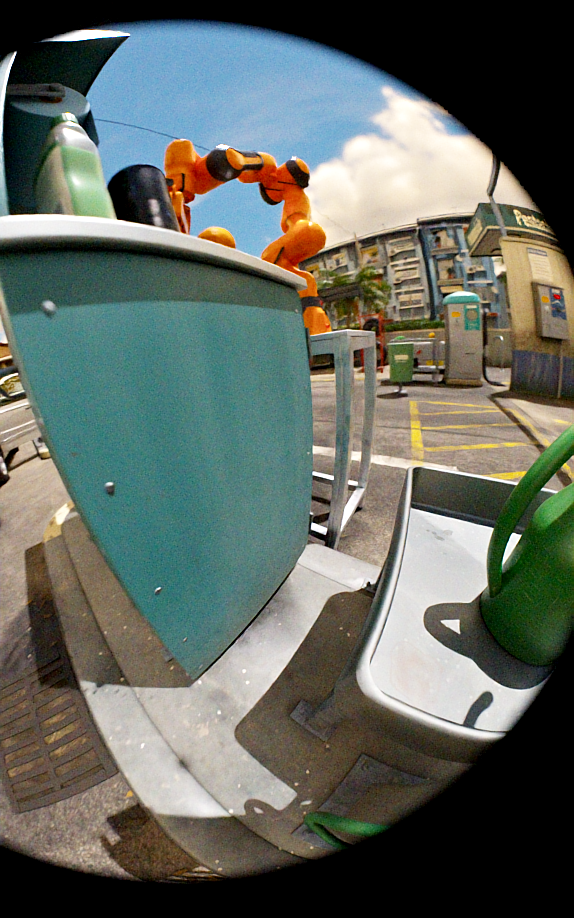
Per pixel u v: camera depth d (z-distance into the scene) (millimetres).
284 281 291
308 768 150
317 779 124
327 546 684
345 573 513
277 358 309
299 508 463
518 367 1113
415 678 109
